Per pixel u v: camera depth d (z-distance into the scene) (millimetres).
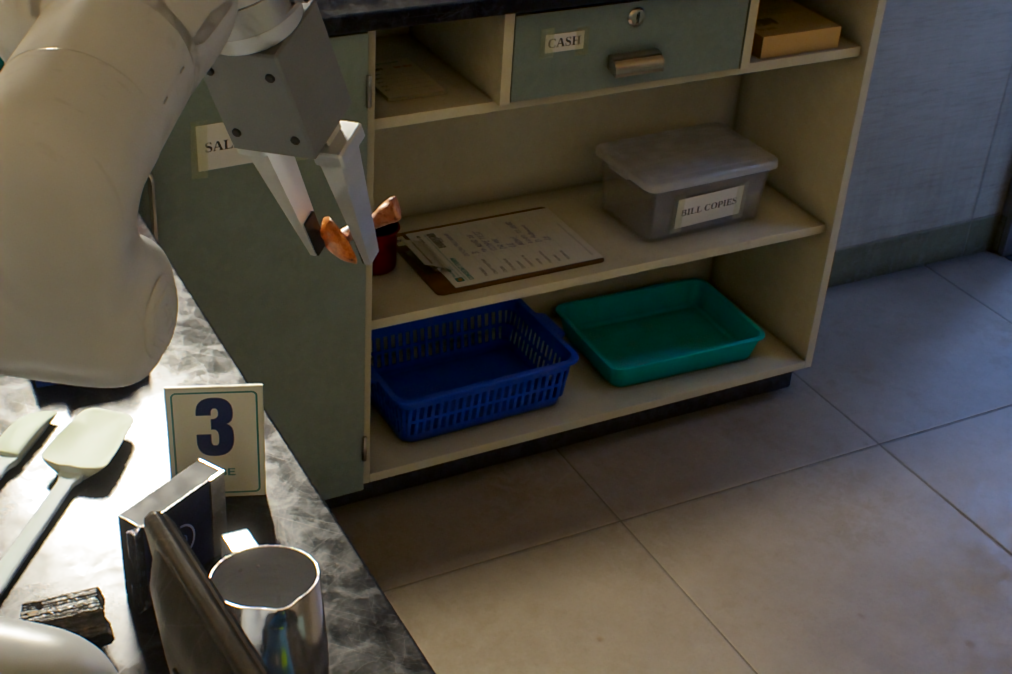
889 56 3094
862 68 2590
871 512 2662
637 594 2436
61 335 664
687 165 2655
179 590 440
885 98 3152
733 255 3064
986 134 3365
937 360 3129
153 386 1377
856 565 2531
